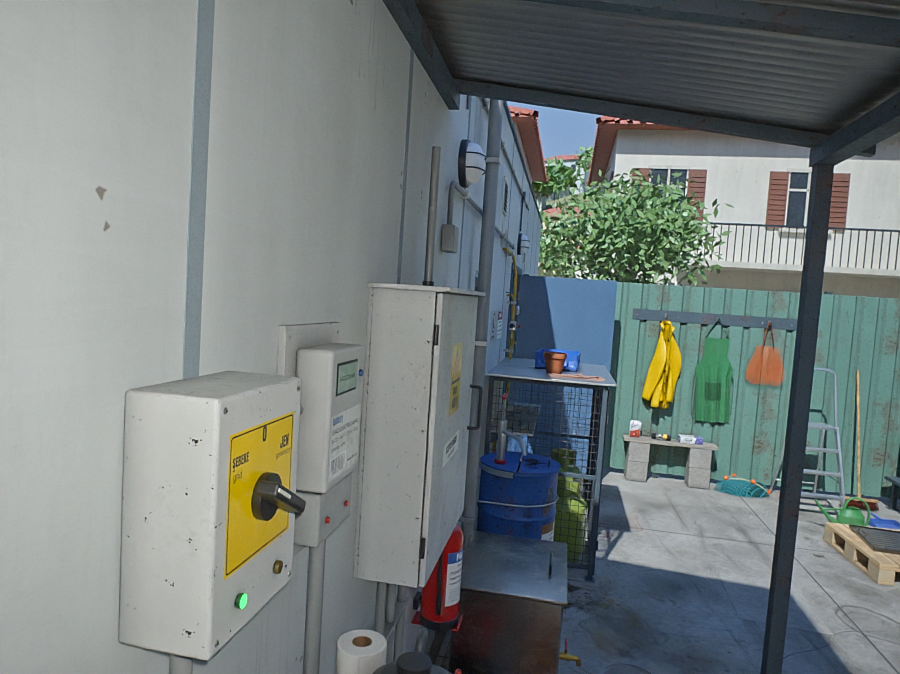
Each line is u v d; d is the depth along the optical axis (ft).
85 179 2.035
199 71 2.586
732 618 11.579
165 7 2.353
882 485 19.696
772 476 20.337
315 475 3.639
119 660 2.376
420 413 4.981
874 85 5.286
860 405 19.652
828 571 14.034
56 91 1.893
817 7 4.289
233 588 2.410
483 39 6.088
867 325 19.500
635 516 17.009
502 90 7.209
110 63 2.102
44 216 1.887
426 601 7.491
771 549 15.177
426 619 7.485
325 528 3.768
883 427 19.551
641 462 20.455
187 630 2.278
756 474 20.415
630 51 5.657
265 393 2.553
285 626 3.900
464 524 10.293
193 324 2.685
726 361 20.337
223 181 2.839
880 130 5.303
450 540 7.392
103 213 2.126
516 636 8.066
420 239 6.614
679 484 20.456
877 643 10.959
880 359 19.489
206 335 2.800
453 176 8.117
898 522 17.406
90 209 2.067
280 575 2.829
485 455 12.311
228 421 2.282
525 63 6.489
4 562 1.837
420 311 4.940
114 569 2.313
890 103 5.035
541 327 20.168
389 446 5.047
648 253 34.104
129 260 2.271
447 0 5.352
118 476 2.299
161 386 2.399
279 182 3.377
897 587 13.379
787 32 4.376
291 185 3.522
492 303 13.394
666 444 20.248
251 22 2.966
